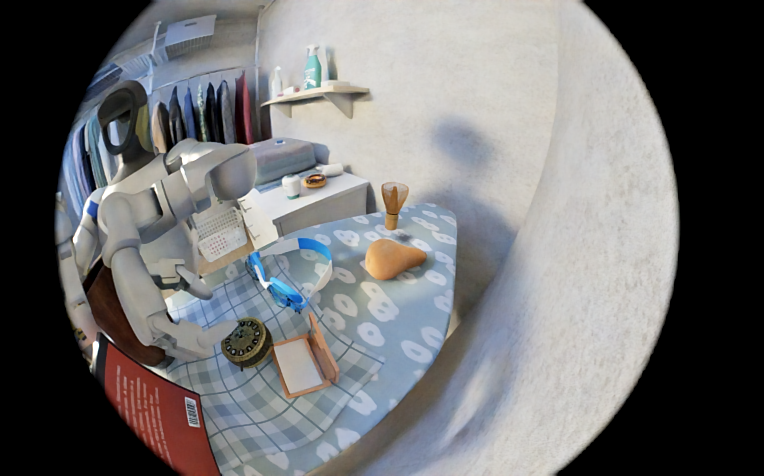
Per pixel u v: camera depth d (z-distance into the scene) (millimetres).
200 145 221
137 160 165
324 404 157
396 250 302
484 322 310
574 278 76
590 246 68
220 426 93
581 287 63
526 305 150
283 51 877
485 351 186
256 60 1051
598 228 62
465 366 219
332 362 160
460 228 641
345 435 126
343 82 607
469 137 489
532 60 235
